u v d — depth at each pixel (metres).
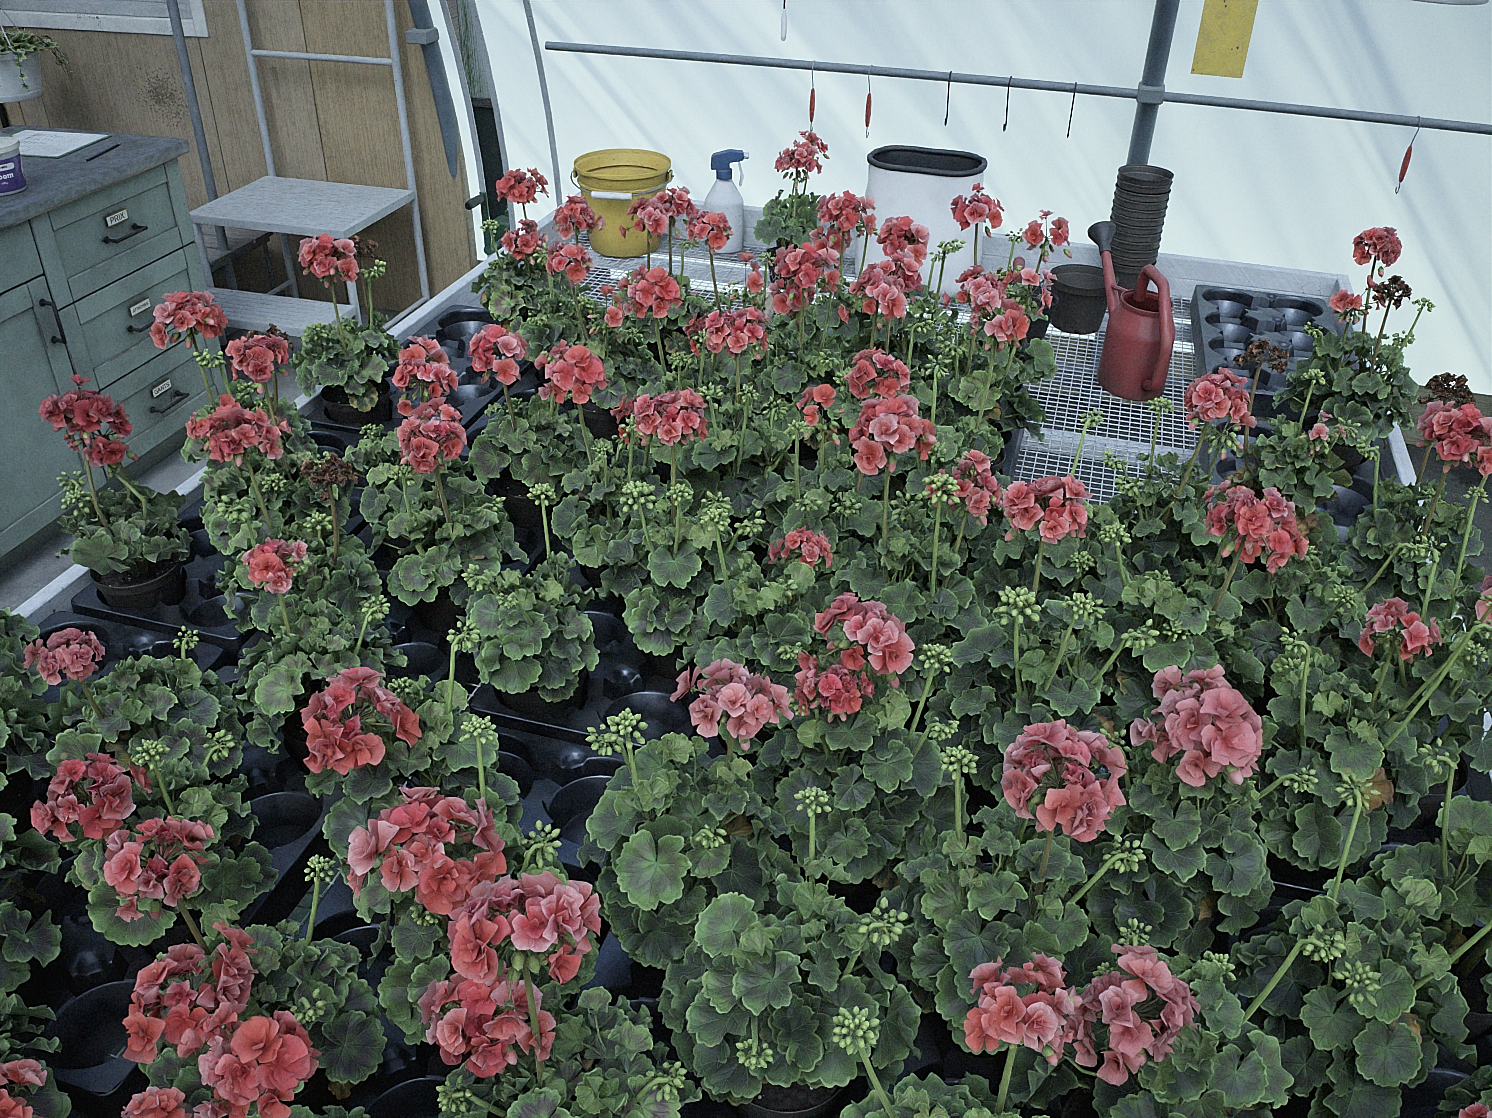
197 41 4.199
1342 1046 0.918
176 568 1.598
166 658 1.271
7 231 2.842
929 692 1.353
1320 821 1.141
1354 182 3.418
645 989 1.126
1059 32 3.340
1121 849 0.990
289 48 4.115
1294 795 1.165
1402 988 0.905
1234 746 0.967
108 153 3.206
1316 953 0.796
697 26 3.638
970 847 0.995
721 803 1.046
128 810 1.044
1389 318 3.636
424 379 1.556
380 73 4.070
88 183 3.015
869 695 1.094
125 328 3.279
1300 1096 0.979
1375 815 1.164
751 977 0.900
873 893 1.212
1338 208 3.483
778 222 2.629
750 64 3.571
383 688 1.099
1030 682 1.273
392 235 4.399
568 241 2.946
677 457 1.730
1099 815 0.886
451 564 1.505
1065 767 0.902
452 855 0.991
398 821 0.913
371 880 1.051
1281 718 1.177
